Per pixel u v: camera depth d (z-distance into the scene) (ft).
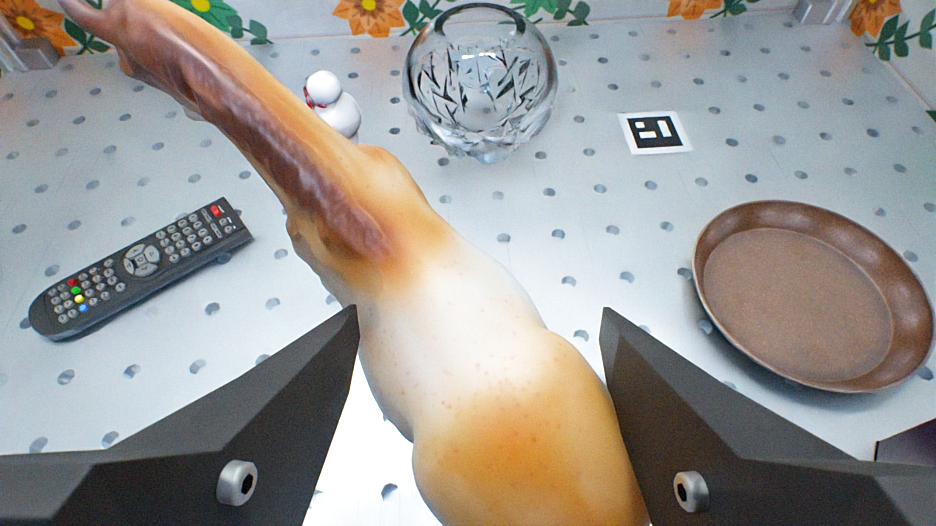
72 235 1.533
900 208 1.543
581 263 1.446
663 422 0.301
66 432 1.193
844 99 1.847
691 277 1.413
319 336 0.351
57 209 1.594
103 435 1.188
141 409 1.222
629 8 2.093
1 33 1.900
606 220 1.534
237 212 1.595
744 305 1.340
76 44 2.035
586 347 1.297
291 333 1.333
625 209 1.558
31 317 1.309
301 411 0.312
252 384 0.290
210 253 1.424
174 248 1.429
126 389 1.252
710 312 1.247
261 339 1.324
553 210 1.560
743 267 1.409
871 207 1.547
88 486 0.165
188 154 1.727
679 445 0.284
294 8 1.984
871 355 1.251
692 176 1.633
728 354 1.280
